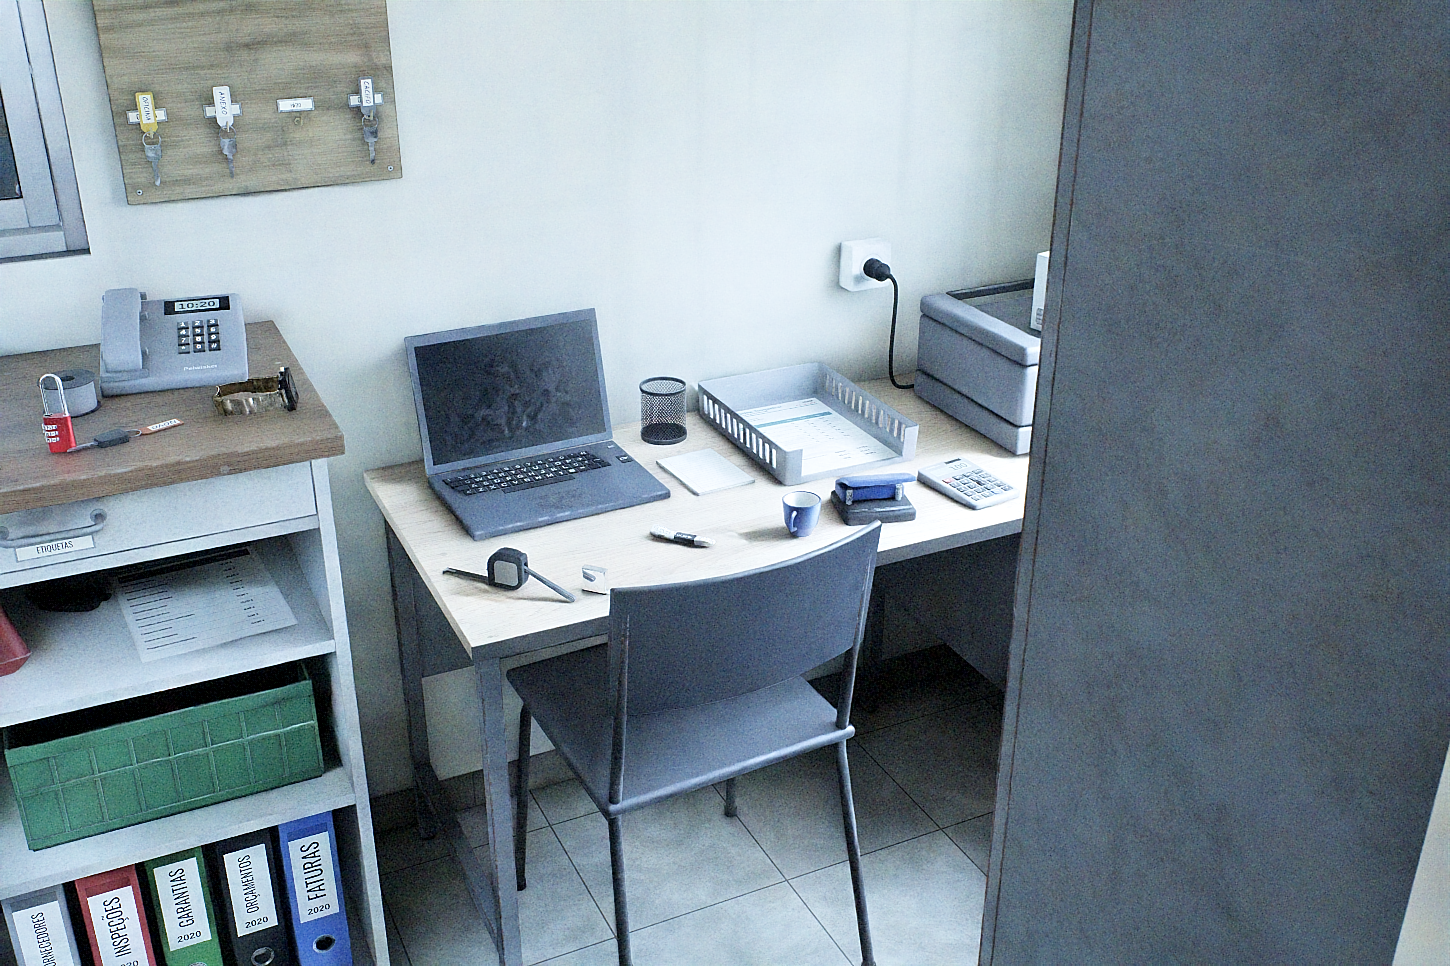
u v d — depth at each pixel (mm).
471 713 2680
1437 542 706
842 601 2064
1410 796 750
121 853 1967
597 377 2441
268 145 2119
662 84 2370
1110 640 954
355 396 2342
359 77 2124
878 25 2504
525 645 1924
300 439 1805
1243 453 813
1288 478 786
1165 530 885
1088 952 1045
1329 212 728
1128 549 920
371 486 2347
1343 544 760
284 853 2108
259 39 2058
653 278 2500
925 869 2603
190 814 2044
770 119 2482
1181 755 911
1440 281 678
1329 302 739
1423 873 612
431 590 2060
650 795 2085
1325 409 754
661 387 2591
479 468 2360
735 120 2453
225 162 2101
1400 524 724
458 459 2348
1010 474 2387
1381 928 785
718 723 2240
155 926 2321
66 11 1951
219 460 1767
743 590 1926
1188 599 878
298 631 1999
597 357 2437
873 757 2911
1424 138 671
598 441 2458
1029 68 2677
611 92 2336
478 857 2629
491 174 2300
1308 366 759
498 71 2242
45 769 1927
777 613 1983
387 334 2326
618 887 2105
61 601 2038
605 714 2255
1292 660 809
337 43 2107
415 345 2293
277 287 2219
